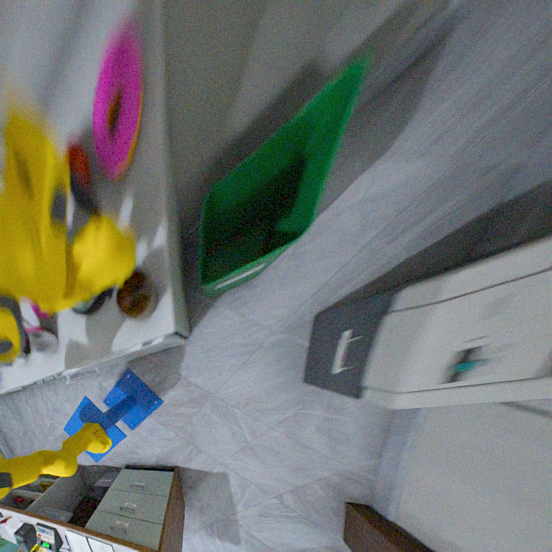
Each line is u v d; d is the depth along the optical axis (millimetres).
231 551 1849
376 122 805
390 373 639
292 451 1251
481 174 784
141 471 1768
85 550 1311
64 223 212
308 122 636
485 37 743
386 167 818
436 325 559
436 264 846
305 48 597
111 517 1318
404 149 802
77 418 1055
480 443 817
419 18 692
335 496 1269
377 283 892
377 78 750
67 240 394
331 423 1116
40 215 198
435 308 554
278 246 829
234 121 644
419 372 594
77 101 437
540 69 737
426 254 844
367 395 709
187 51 496
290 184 789
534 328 533
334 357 841
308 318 987
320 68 652
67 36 415
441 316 553
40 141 184
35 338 605
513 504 791
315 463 1230
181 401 1430
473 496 859
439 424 898
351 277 905
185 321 951
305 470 1269
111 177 446
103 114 400
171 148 600
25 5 388
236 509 1621
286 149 676
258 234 951
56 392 2021
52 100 455
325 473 1233
